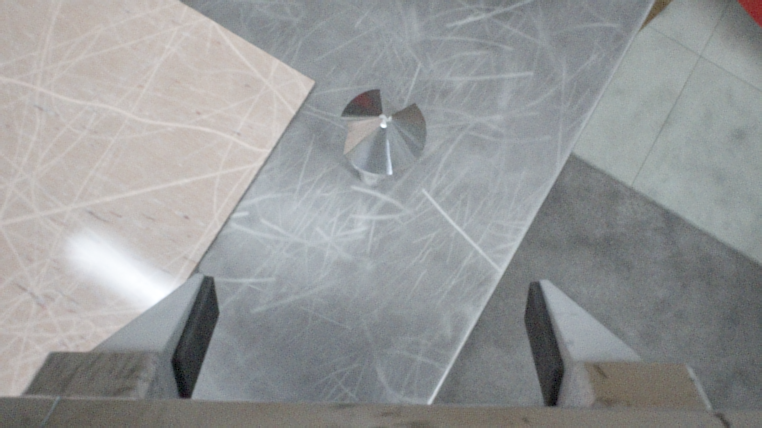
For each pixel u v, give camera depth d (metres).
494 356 1.119
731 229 1.181
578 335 0.116
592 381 0.101
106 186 0.225
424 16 0.247
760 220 1.187
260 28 0.242
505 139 0.241
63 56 0.232
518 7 0.250
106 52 0.233
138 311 0.219
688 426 0.083
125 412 0.085
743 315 1.156
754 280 1.168
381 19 0.245
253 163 0.230
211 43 0.236
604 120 1.199
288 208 0.232
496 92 0.244
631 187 1.181
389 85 0.241
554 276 1.146
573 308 0.124
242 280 0.227
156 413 0.085
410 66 0.243
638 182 1.184
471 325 0.229
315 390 0.222
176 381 0.118
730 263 1.170
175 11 0.237
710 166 1.198
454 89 0.243
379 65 0.242
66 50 0.232
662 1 0.475
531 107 0.243
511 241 0.235
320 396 0.222
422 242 0.233
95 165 0.226
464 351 1.116
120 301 0.220
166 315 0.121
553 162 0.241
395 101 0.241
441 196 0.236
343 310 0.227
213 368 0.221
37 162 0.225
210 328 0.134
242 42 0.237
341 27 0.244
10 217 0.222
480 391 1.106
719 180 1.195
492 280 0.232
